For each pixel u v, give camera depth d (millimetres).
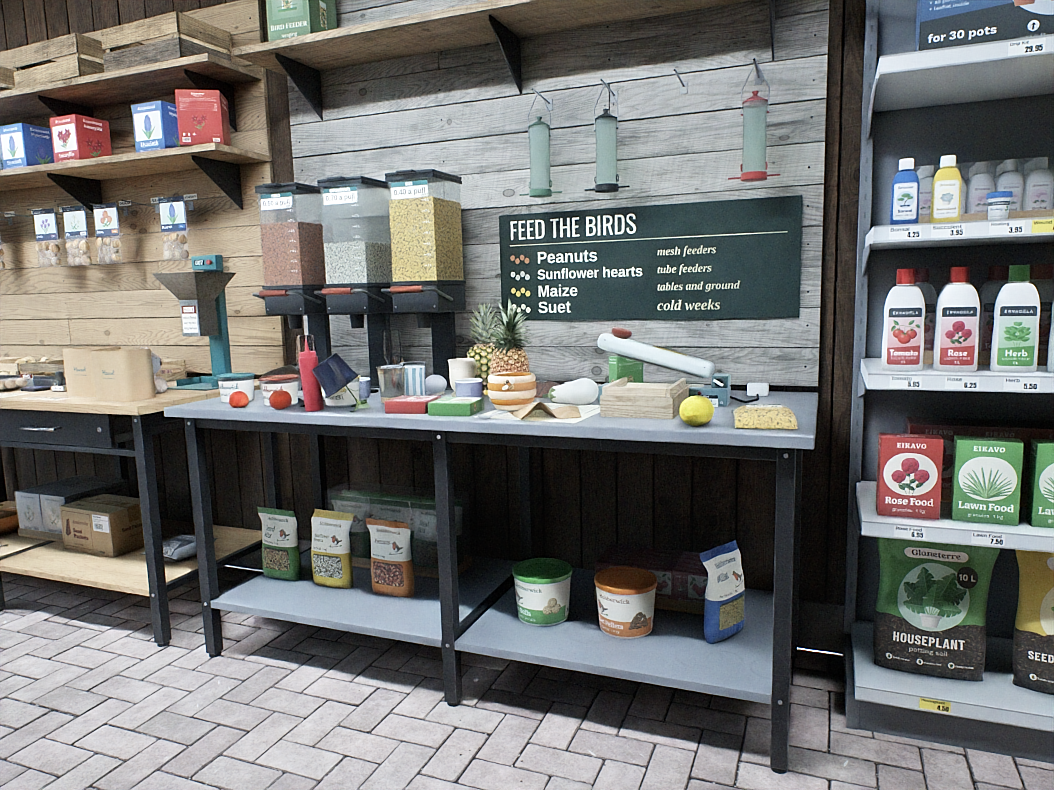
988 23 1655
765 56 2189
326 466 3022
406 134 2656
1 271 3547
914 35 2029
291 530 2546
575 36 2386
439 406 2017
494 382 2059
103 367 2489
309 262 2575
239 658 2448
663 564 2294
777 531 1717
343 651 2476
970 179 1889
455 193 2619
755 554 2426
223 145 2670
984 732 1853
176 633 2642
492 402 2087
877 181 2111
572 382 2132
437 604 2344
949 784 1743
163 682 2304
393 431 2077
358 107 2712
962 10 1672
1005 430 1931
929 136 2049
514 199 2540
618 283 2438
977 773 1780
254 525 3210
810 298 2235
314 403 2149
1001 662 2016
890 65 1698
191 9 2954
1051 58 1622
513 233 2549
